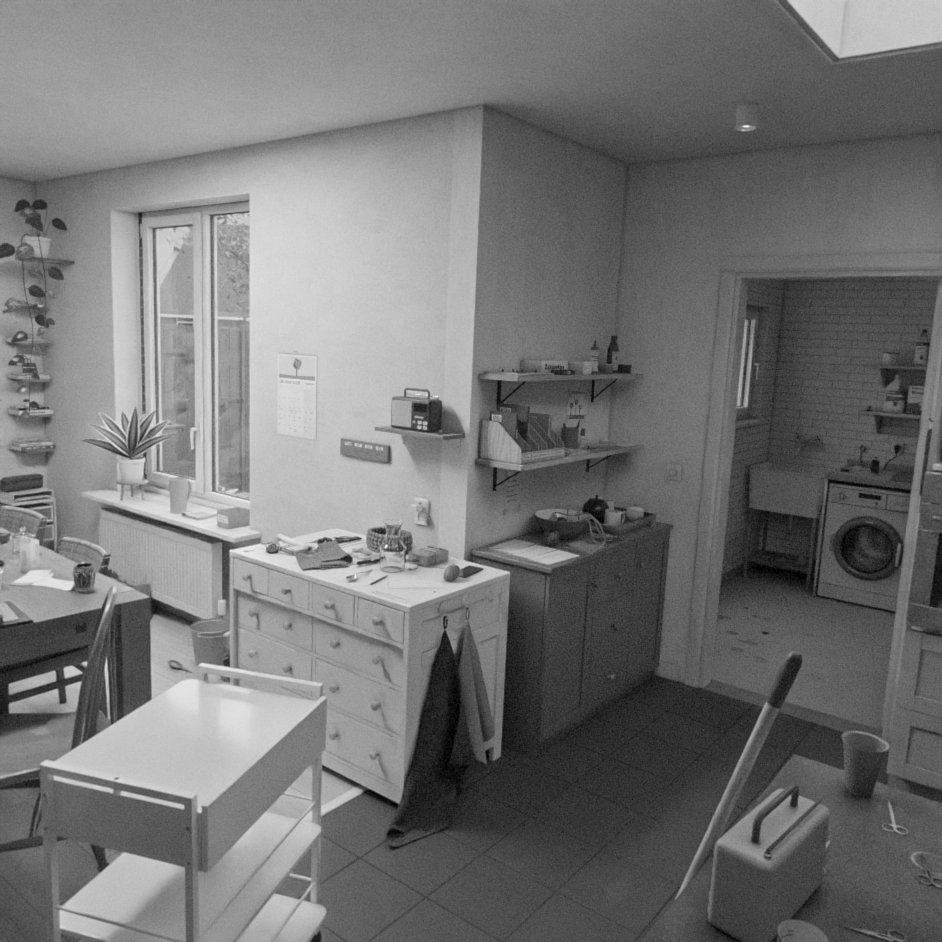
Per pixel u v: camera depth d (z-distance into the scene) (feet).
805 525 21.552
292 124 12.304
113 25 8.522
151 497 17.141
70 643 9.443
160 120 12.407
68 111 12.108
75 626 9.461
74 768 5.774
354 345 12.728
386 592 9.984
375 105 11.087
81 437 18.318
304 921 7.379
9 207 18.115
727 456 13.587
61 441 18.913
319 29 8.384
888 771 10.522
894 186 11.566
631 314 14.243
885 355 19.491
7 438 18.715
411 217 11.762
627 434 14.517
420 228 11.679
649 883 8.937
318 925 7.349
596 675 12.528
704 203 13.261
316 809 7.474
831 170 12.049
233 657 11.770
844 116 10.656
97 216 16.990
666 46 8.440
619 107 10.688
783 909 3.975
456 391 11.566
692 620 14.045
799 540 21.685
